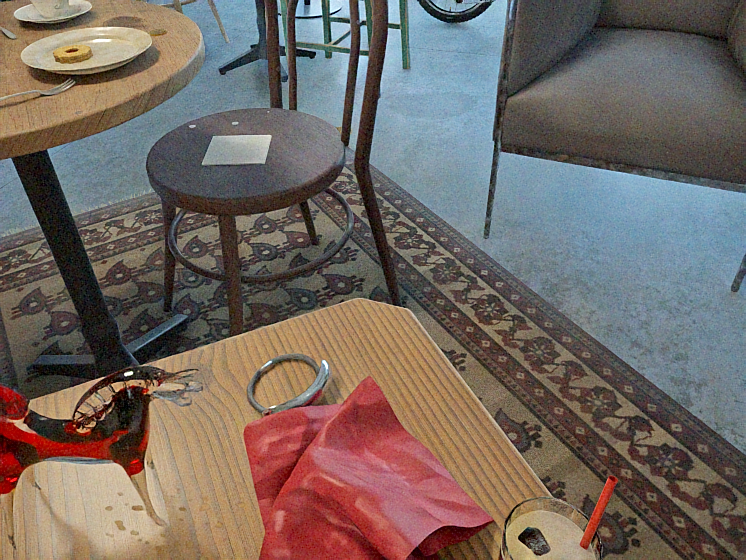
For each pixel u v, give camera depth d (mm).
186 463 426
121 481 416
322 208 1919
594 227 1826
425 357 501
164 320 1532
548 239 1782
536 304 1558
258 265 1699
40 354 1447
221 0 3757
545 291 1604
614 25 1804
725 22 1686
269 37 1356
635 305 1557
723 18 1680
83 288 1131
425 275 1655
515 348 1440
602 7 1785
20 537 386
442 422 450
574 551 274
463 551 375
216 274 1227
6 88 786
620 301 1569
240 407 464
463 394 470
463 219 1869
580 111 1477
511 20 1407
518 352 1430
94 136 2343
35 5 973
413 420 452
